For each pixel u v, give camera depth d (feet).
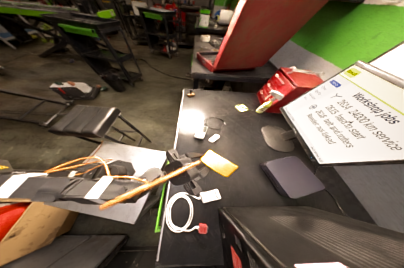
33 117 4.527
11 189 0.497
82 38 4.833
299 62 2.414
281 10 1.480
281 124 2.122
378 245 0.587
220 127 1.957
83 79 6.460
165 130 4.624
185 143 1.701
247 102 2.478
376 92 0.952
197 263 0.964
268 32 1.772
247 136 1.878
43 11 5.458
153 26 8.187
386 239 0.641
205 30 5.722
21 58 7.427
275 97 1.848
